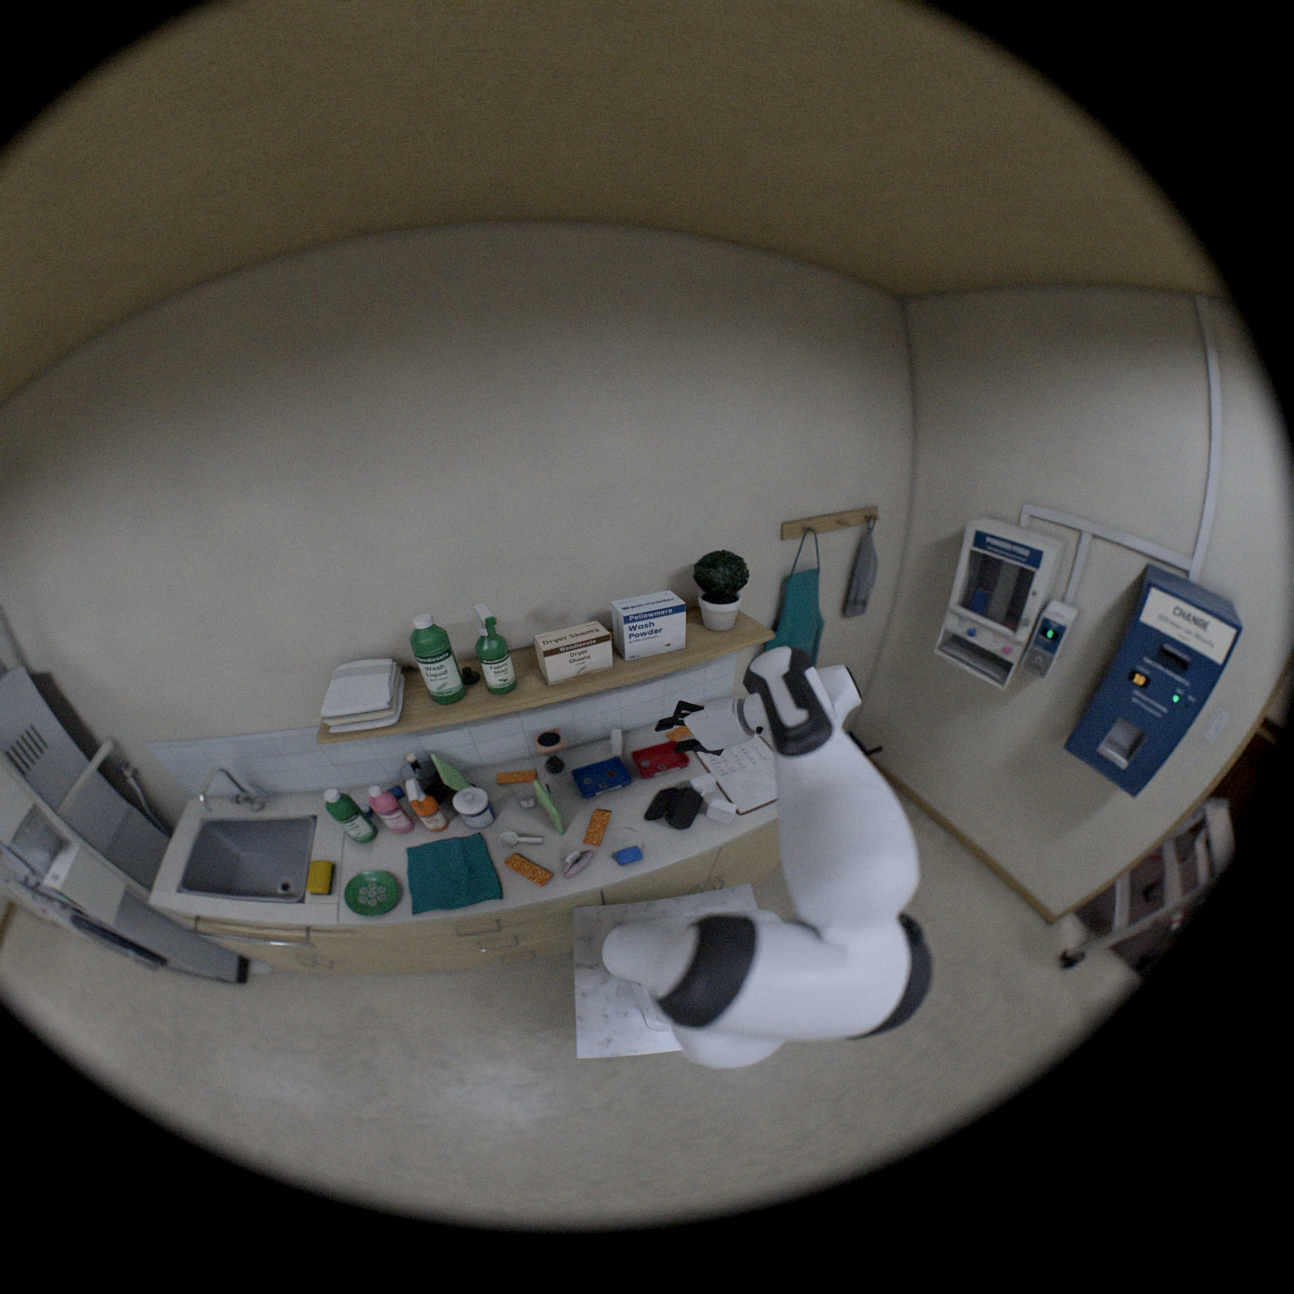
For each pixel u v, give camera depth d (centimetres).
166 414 59.2
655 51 13.3
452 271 66.9
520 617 101.2
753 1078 34.5
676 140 34.6
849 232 57.8
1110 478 44.9
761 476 104.8
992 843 81.6
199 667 81.6
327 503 79.0
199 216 28.3
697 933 18.0
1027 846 63.5
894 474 120.8
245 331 58.9
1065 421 55.3
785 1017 10.0
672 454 95.7
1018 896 54.9
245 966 72.4
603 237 70.5
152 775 86.2
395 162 35.0
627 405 88.4
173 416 60.1
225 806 91.9
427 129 28.1
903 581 140.3
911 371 106.9
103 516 60.4
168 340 52.4
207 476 68.0
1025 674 83.8
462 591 94.7
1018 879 60.1
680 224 68.6
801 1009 10.1
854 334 95.5
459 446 82.5
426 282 66.5
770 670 46.5
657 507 99.9
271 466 72.3
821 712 33.2
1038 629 69.9
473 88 20.4
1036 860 56.0
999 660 92.4
